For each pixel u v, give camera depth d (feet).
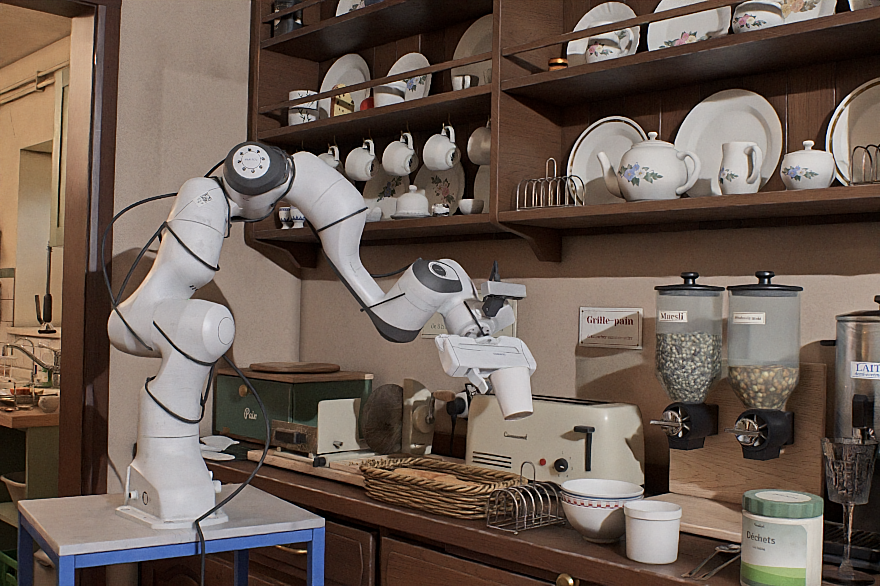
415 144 8.524
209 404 9.040
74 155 8.412
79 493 8.157
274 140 9.106
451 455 7.767
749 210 5.694
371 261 8.988
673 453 6.246
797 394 5.629
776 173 6.056
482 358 5.790
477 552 5.490
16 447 11.675
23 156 15.626
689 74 6.227
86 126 8.247
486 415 6.758
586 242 7.190
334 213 5.936
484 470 6.217
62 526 5.156
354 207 5.974
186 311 5.471
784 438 5.514
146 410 5.522
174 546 5.068
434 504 5.785
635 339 6.832
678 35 6.546
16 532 11.666
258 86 9.092
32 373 14.202
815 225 5.907
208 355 5.487
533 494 6.497
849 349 5.014
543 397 6.779
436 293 5.896
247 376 8.593
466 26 8.102
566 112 7.301
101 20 8.215
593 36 6.467
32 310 15.746
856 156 5.635
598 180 7.009
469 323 5.946
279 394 8.185
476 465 6.809
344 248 6.045
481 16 7.956
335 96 8.487
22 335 15.183
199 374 5.564
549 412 6.372
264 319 9.475
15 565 10.969
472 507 5.624
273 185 5.819
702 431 5.850
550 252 7.243
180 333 5.440
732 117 6.265
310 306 9.657
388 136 8.792
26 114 15.424
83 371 8.167
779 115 6.049
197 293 8.946
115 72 8.306
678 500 6.000
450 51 8.234
